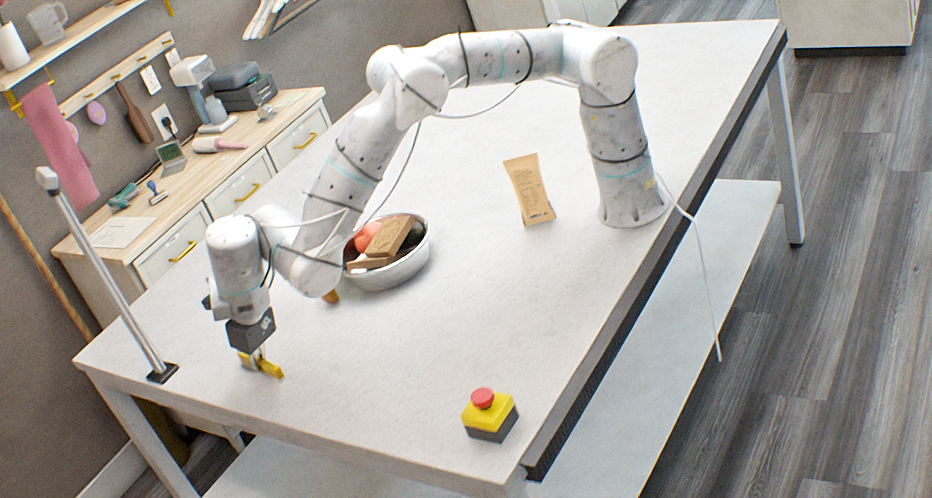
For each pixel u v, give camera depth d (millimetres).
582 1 4636
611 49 1698
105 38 2831
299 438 1730
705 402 2508
